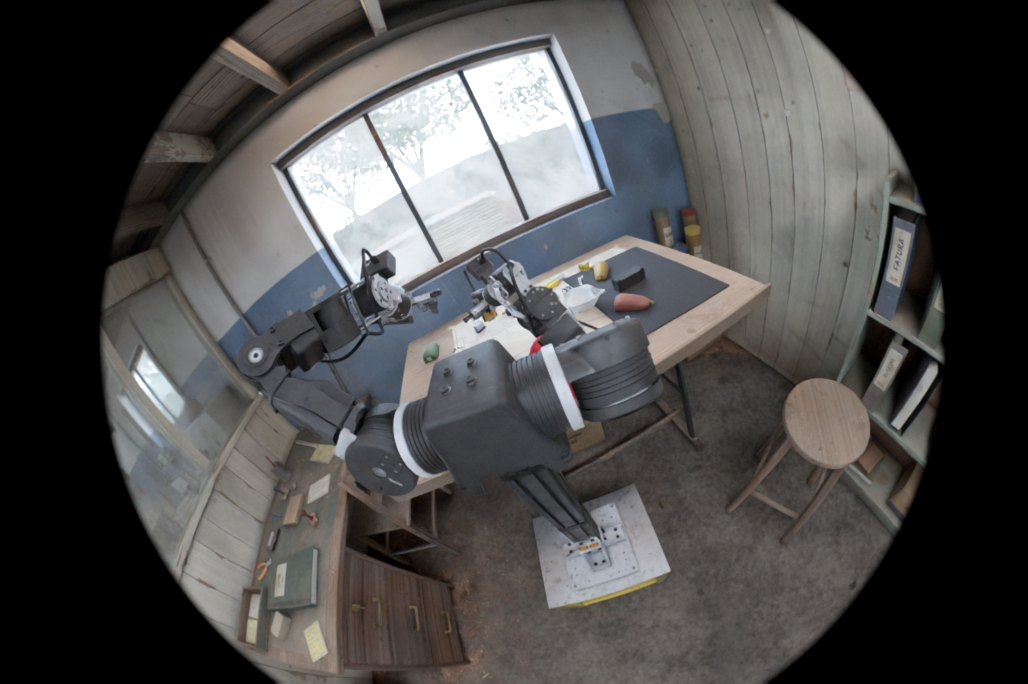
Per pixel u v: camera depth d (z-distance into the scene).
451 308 1.321
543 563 0.694
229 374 1.030
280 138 0.708
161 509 1.170
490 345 0.316
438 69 0.816
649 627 0.648
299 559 0.585
